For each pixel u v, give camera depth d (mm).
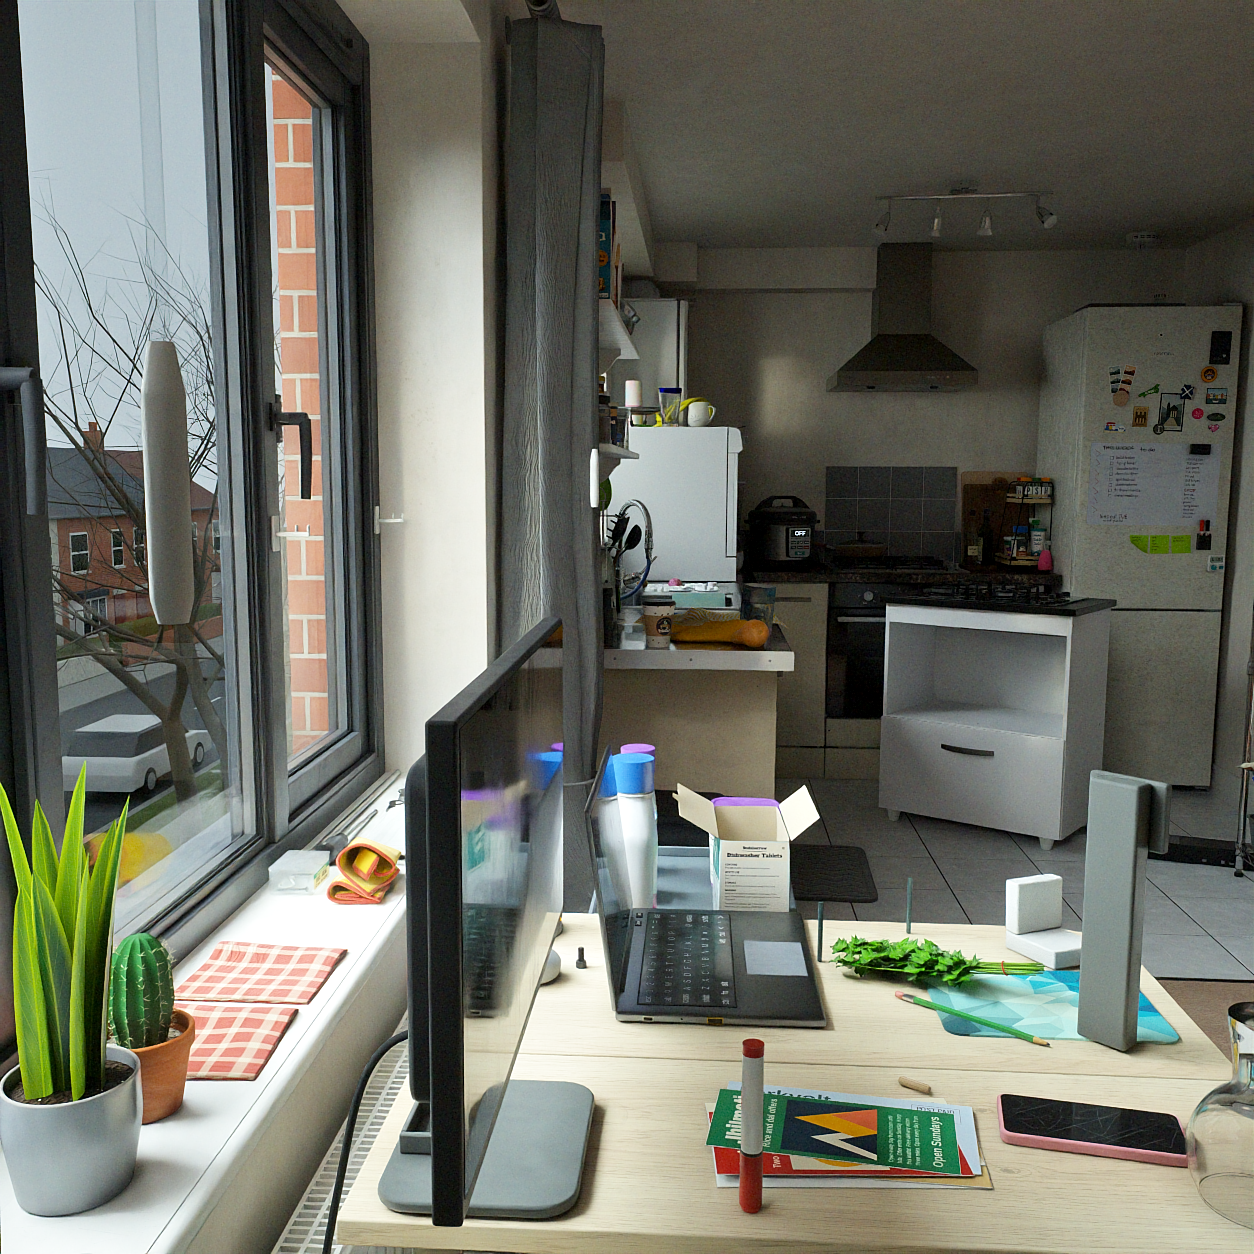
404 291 2246
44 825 985
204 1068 1176
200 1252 1017
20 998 946
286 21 1817
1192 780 5139
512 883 940
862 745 5374
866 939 1525
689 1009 1292
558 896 1248
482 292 2237
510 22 2454
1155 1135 1055
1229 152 3943
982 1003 1334
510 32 2450
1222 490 4983
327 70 2013
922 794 4646
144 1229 935
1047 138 3778
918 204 4689
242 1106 1115
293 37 1848
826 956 1470
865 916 3714
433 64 2192
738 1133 1061
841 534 5849
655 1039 1250
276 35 1778
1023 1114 1087
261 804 1747
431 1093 753
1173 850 4248
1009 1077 1176
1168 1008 1333
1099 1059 1214
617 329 3066
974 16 2784
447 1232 943
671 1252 933
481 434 2270
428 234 2230
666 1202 971
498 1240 941
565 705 2394
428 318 2250
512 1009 949
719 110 3496
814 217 4927
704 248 5596
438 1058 749
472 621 2316
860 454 5804
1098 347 4944
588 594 2459
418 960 827
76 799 946
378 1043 1570
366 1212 956
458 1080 751
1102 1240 927
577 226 2363
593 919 1589
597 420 2463
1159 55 3041
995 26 2845
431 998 745
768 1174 1001
